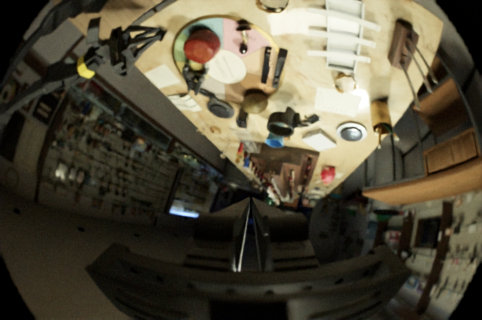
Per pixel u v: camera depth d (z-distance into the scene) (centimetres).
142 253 199.2
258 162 90.3
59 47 37.6
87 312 38.7
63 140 142.2
